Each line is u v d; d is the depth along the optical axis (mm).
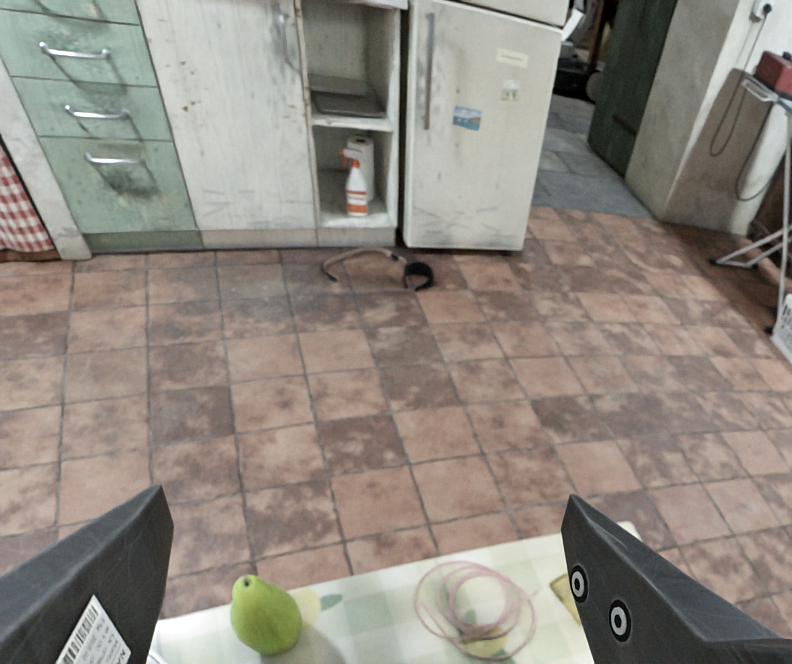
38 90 1267
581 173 3150
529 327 2167
